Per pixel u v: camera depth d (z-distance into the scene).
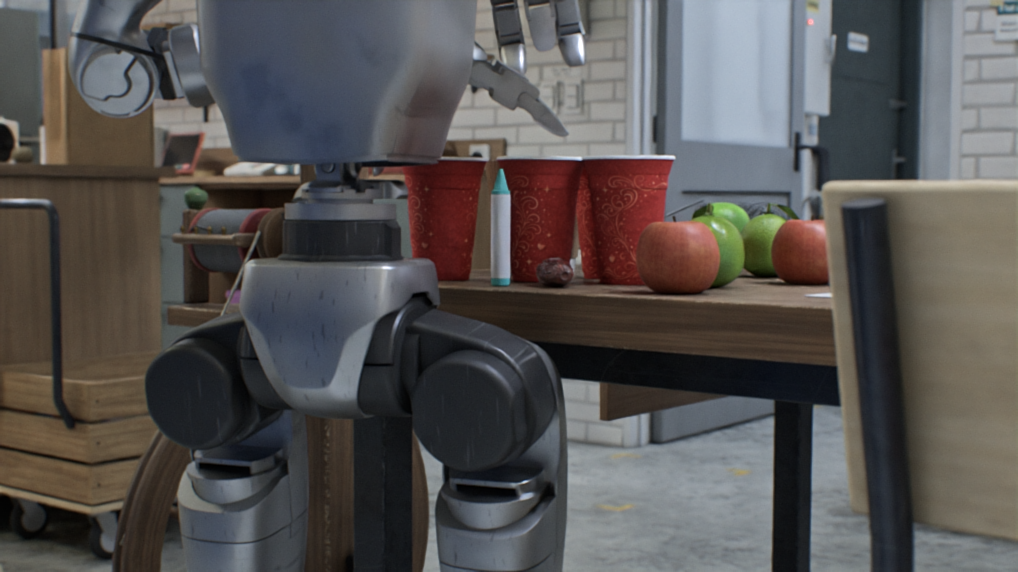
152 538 1.509
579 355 1.187
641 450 4.596
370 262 1.036
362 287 1.027
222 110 1.056
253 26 1.032
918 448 0.674
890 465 0.664
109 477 3.104
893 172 7.331
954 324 0.645
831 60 6.227
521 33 1.351
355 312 1.027
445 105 1.065
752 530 3.482
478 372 1.009
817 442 4.761
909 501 0.672
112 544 3.171
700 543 3.348
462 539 1.062
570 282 1.239
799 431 1.897
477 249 4.807
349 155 1.018
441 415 1.028
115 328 3.712
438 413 1.029
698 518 3.612
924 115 7.408
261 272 1.058
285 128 1.034
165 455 1.518
